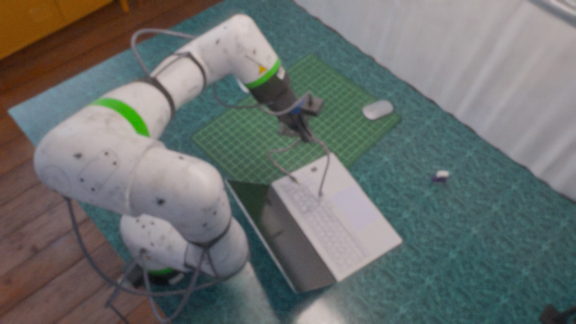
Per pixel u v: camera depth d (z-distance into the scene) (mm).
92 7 2659
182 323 1139
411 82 1641
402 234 1311
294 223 1289
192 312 1155
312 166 1408
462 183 1421
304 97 995
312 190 1361
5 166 2201
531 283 1249
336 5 1707
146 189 635
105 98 751
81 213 2085
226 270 953
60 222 2054
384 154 1467
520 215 1368
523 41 1232
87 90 1549
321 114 1542
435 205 1371
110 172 631
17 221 2045
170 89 871
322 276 1178
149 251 1015
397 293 1213
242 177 1385
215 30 972
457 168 1452
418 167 1446
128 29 2790
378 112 1536
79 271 1934
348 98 1590
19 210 2076
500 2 1217
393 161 1453
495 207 1379
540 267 1277
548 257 1296
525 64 1266
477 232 1328
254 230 1292
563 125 1288
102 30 2773
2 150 2251
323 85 1618
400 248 1286
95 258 1969
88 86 1559
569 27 1120
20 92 2465
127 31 2782
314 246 1265
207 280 1204
